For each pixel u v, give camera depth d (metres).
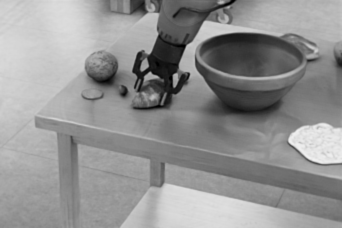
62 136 2.193
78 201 2.309
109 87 2.280
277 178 1.965
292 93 2.269
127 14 5.012
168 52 2.092
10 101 4.031
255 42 2.300
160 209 2.840
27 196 3.336
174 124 2.110
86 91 2.244
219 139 2.049
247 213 2.828
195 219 2.794
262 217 2.809
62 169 2.242
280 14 5.061
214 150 2.004
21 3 5.148
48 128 2.146
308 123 2.126
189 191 2.938
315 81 2.335
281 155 1.989
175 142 2.033
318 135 2.060
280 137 2.063
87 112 2.156
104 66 2.269
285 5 5.193
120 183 3.432
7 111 3.944
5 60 4.431
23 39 4.672
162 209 2.841
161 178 2.947
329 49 2.526
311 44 2.449
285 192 3.395
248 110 2.171
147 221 2.779
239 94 2.099
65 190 2.270
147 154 2.130
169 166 3.552
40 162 3.559
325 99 2.242
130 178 3.466
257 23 4.929
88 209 3.268
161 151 2.050
